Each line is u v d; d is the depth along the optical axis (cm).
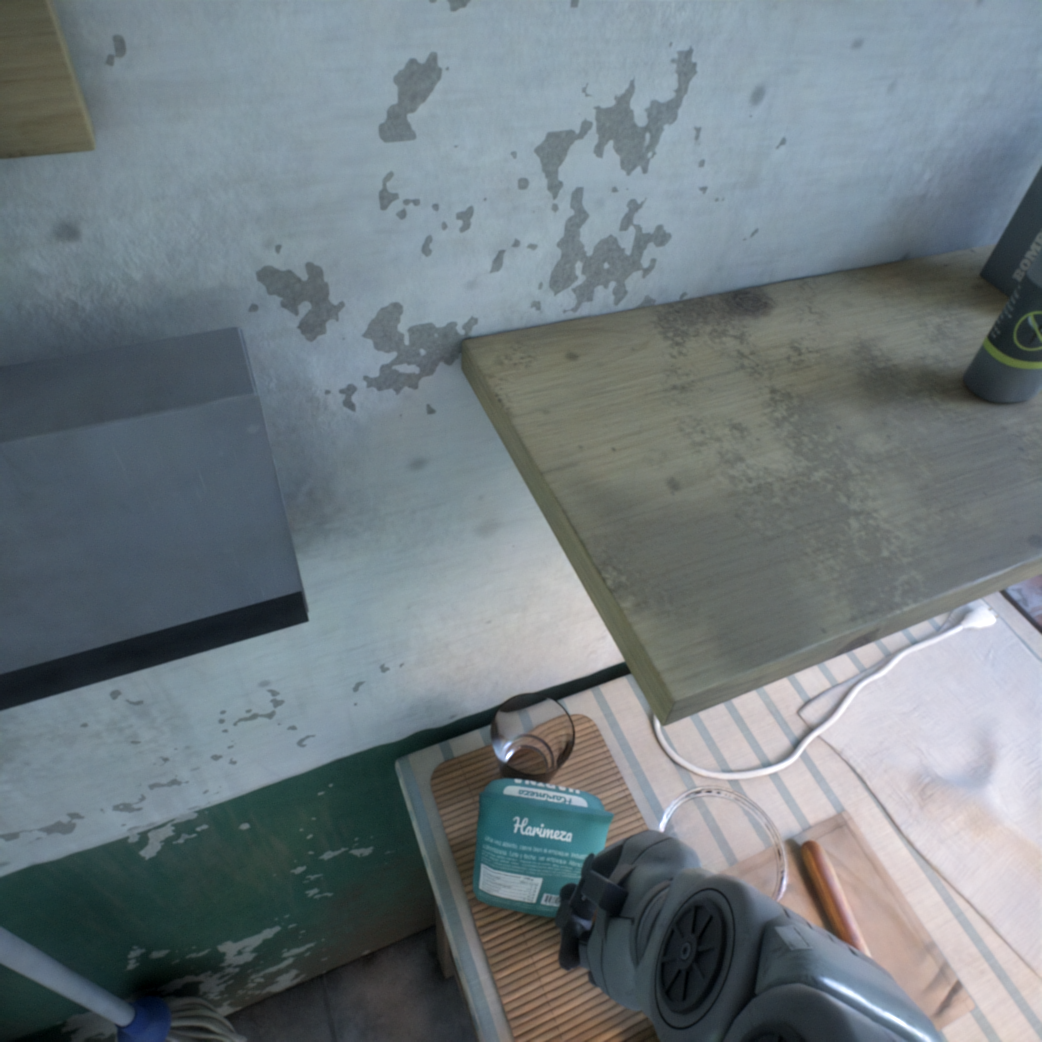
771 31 41.4
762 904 28.5
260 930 110.7
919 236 58.9
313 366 45.0
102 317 37.8
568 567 72.8
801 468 41.7
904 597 35.9
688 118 43.2
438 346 47.7
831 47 43.6
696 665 32.5
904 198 55.2
